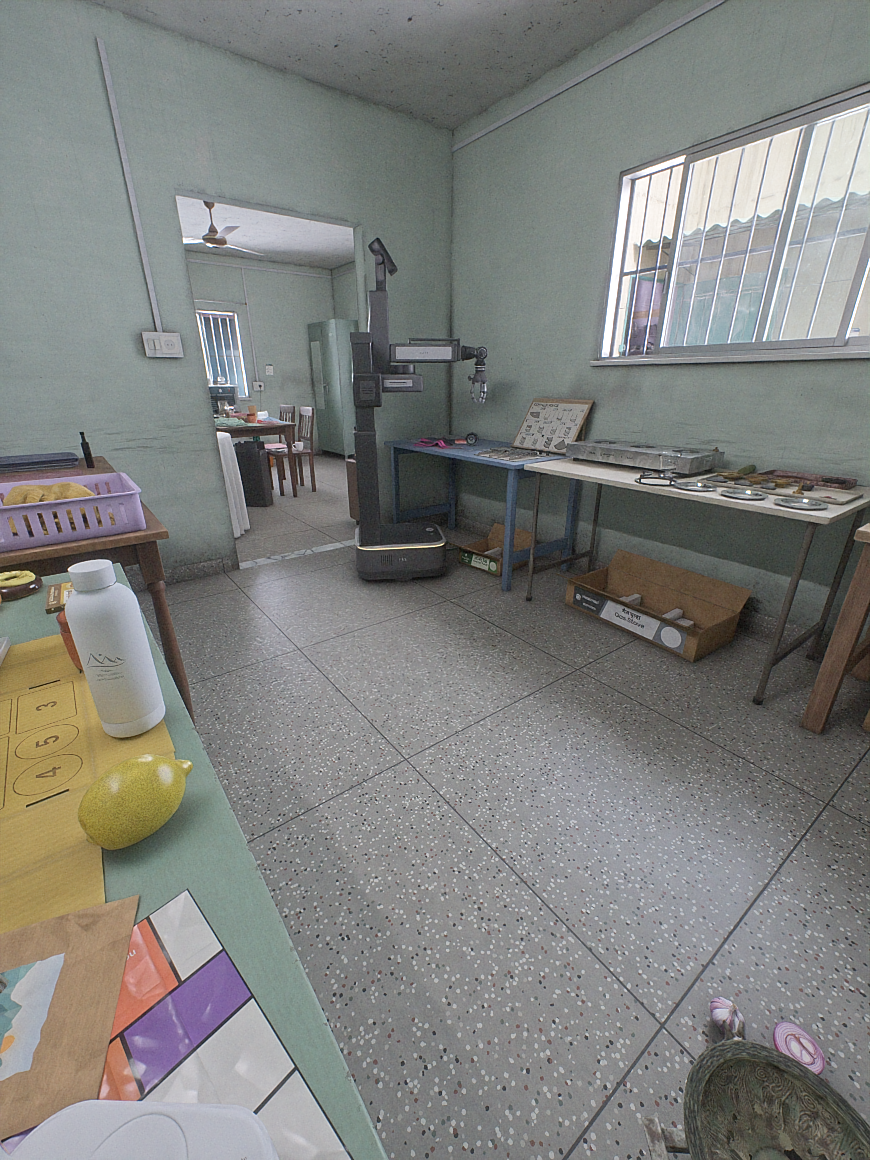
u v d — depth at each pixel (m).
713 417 2.357
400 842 1.344
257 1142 0.272
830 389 1.988
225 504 3.083
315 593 2.893
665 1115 0.853
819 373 2.004
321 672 2.118
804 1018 0.979
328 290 7.365
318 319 7.407
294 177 2.764
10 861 0.460
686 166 2.225
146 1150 0.270
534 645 2.320
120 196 2.362
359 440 2.683
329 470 6.702
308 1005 0.355
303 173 2.784
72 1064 0.326
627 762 1.617
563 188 2.693
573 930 1.131
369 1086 0.888
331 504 4.913
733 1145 0.741
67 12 2.096
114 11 2.173
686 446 2.489
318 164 2.815
